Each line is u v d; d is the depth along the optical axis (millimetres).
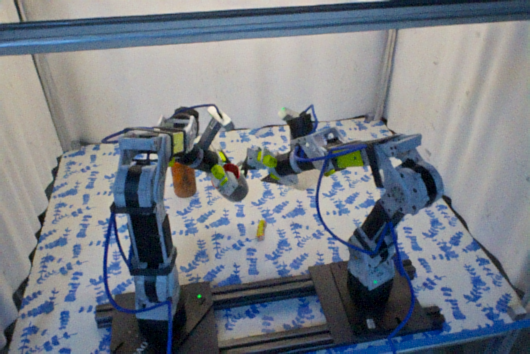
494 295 1182
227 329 1101
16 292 2003
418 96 1601
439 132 1483
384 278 1052
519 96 1115
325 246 1318
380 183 882
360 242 1002
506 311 1143
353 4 609
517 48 1100
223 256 1287
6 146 1200
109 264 1263
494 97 1196
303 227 1381
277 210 1442
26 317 1127
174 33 574
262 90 1751
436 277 1228
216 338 1028
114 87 1643
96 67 1586
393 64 1759
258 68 1691
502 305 1157
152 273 926
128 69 1608
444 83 1419
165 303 935
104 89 1638
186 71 1655
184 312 1027
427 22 621
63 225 1387
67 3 1447
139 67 1614
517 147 1137
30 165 1352
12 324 2011
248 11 587
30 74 1475
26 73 1420
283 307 1151
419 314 1079
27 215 1316
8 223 1146
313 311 1142
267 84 1749
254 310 1144
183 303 1010
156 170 828
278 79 1745
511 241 1214
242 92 1744
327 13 588
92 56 1561
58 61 1561
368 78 1821
